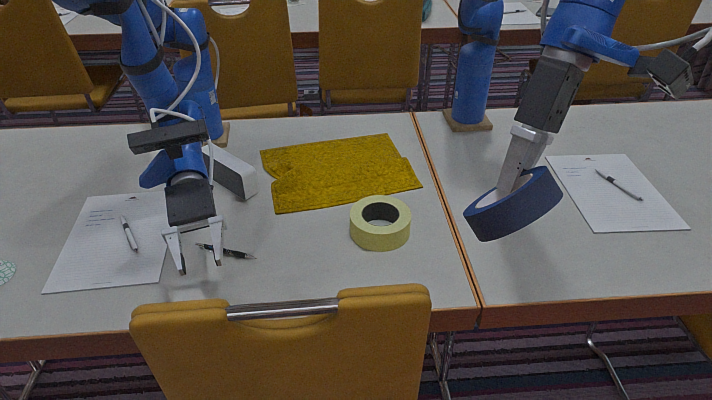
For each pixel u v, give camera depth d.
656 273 0.957
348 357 0.721
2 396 1.419
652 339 1.720
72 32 2.032
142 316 0.610
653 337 1.727
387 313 0.641
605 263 0.978
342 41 1.948
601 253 1.001
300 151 1.300
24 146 1.331
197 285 0.935
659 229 1.050
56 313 0.884
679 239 1.033
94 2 0.763
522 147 0.618
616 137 1.360
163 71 0.901
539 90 0.599
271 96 1.978
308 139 1.356
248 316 0.625
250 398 0.793
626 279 0.944
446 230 1.057
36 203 1.135
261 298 0.909
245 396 0.785
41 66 1.974
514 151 0.625
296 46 2.070
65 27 2.080
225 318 0.620
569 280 0.943
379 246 0.997
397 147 1.322
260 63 1.864
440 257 0.993
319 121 1.436
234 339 0.652
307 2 2.353
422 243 1.025
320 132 1.386
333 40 1.943
